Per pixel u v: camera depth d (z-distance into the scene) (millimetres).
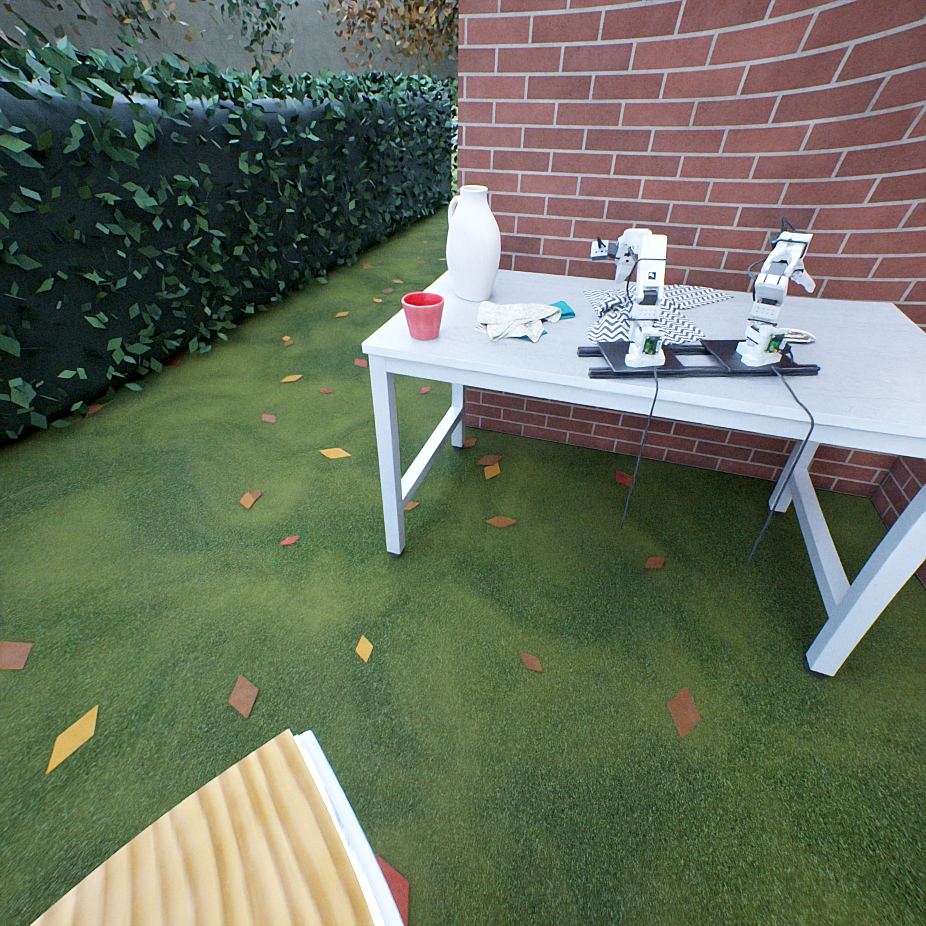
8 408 2213
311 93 3681
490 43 1650
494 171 1837
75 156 2307
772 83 1515
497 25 1623
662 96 1590
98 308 2481
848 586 1418
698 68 1537
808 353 1290
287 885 451
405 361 1330
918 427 1025
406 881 1078
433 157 5817
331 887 449
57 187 2175
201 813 491
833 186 1589
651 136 1647
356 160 4414
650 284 1164
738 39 1492
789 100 1523
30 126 2148
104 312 2512
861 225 1620
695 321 1460
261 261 3498
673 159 1661
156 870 466
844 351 1298
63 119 2276
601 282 1743
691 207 1715
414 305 1377
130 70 2457
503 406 2342
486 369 1254
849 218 1618
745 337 1242
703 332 1397
